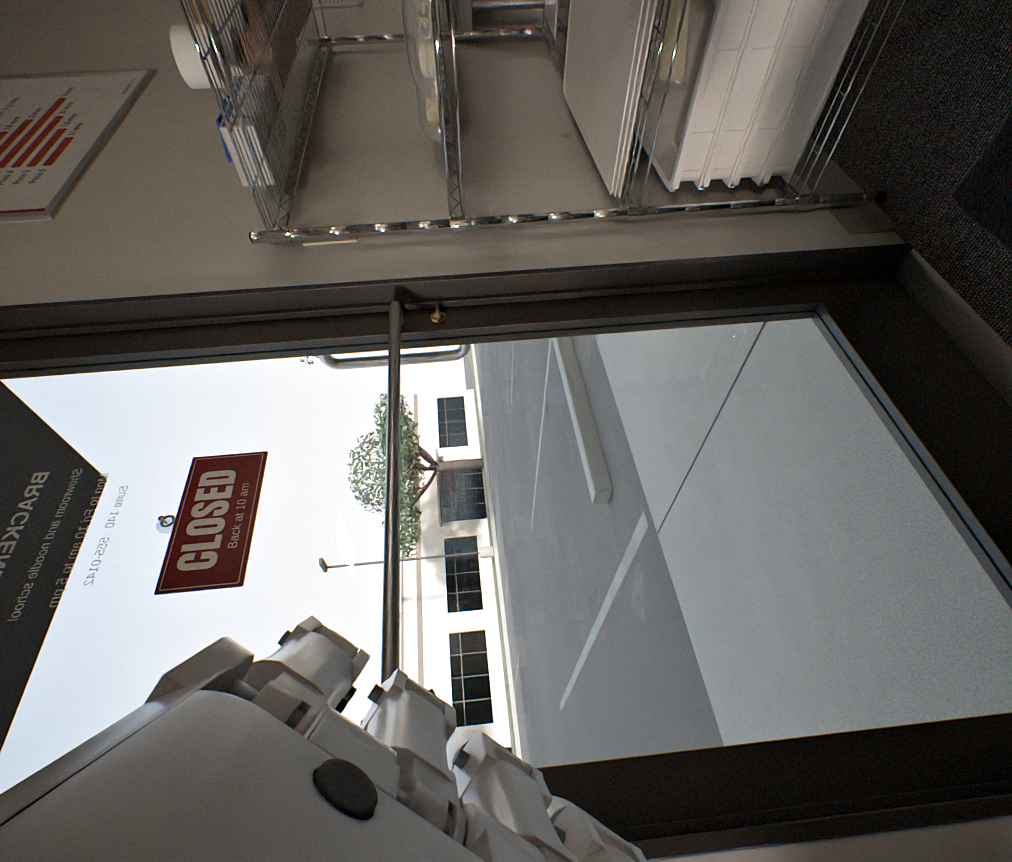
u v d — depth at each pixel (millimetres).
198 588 762
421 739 78
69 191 1290
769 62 996
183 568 781
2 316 1038
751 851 530
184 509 840
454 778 71
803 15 942
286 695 59
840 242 1145
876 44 1172
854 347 1034
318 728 51
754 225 1187
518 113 1540
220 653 57
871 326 1069
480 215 1222
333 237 1128
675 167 1133
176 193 1292
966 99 984
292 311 1085
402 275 1091
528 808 80
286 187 1304
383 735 76
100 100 1610
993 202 944
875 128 1194
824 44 981
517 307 1114
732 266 1115
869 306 1106
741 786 610
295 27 1502
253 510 837
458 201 1210
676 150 1257
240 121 944
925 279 1095
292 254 1138
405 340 1085
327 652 89
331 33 1956
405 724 81
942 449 888
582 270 1086
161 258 1134
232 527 820
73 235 1189
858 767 620
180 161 1388
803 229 1176
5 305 1046
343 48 1864
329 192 1288
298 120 1445
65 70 1767
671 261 1101
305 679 70
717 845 528
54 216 1231
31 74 1718
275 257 1132
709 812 596
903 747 631
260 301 1069
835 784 610
